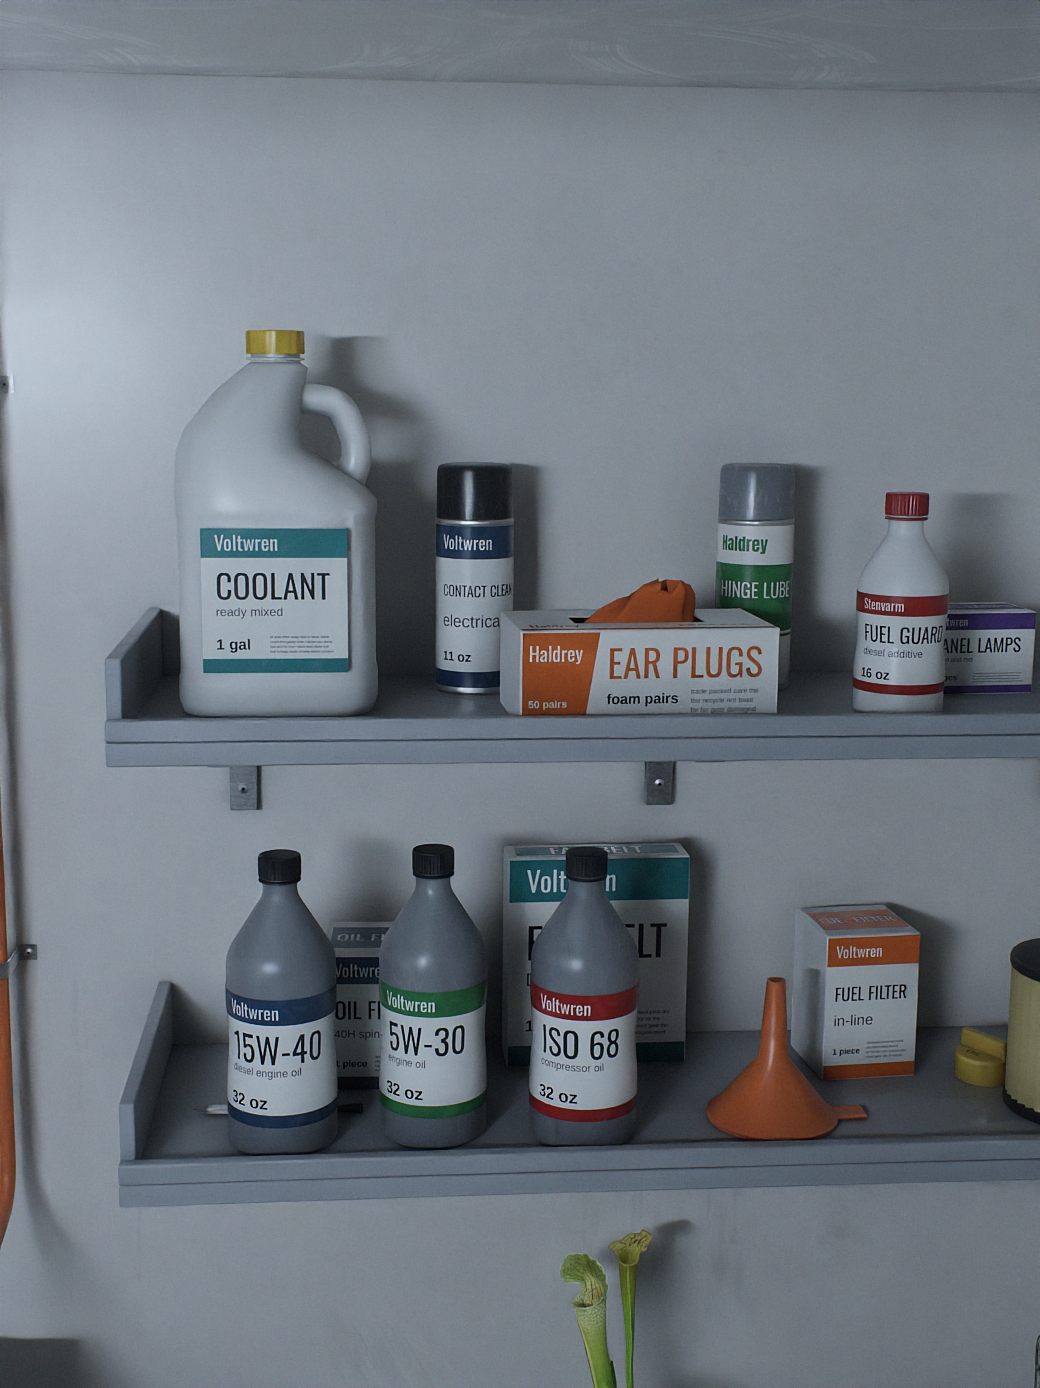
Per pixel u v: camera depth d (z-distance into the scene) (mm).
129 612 1566
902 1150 1405
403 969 1396
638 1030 1595
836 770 1648
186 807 1602
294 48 1357
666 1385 1745
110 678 1297
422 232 1529
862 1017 1561
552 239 1540
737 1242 1725
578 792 1630
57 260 1508
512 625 1386
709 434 1581
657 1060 1602
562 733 1321
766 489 1492
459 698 1481
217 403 1355
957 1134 1460
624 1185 1391
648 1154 1388
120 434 1538
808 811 1653
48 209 1500
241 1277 1687
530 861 1556
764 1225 1724
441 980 1392
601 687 1359
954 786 1660
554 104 1520
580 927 1396
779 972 1679
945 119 1550
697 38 1301
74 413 1532
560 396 1564
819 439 1591
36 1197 1656
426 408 1556
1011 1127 1475
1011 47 1333
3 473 1536
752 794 1645
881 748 1345
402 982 1398
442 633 1500
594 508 1585
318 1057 1398
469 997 1406
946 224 1566
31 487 1540
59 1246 1666
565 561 1591
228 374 1537
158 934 1621
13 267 1506
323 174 1514
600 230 1542
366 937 1560
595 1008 1391
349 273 1530
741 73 1453
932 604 1387
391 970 1404
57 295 1513
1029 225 1573
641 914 1576
